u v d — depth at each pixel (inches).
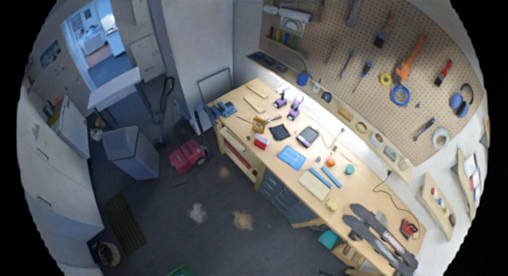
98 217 49.95
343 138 48.17
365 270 44.29
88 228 40.01
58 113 50.02
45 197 19.41
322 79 41.67
